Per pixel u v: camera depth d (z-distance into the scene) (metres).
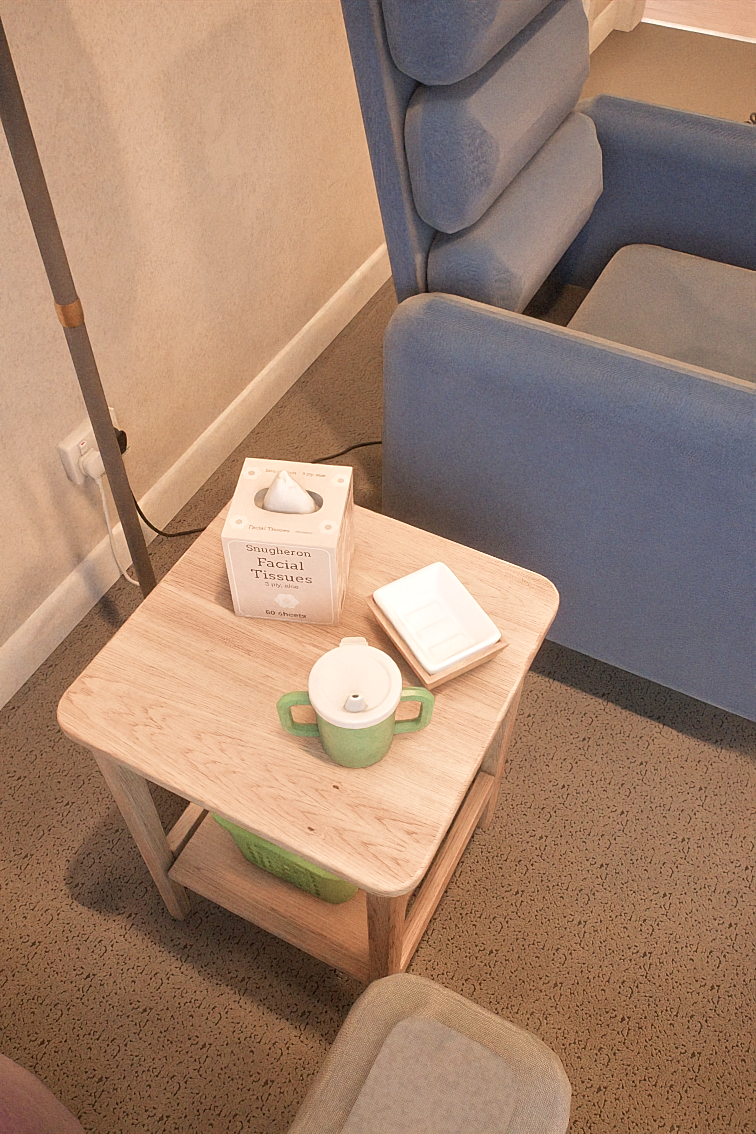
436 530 1.444
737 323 1.462
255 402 2.001
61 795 1.491
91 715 0.944
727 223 1.589
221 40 1.510
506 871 1.412
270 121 1.713
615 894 1.389
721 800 1.484
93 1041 1.264
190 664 0.983
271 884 1.215
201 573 1.061
